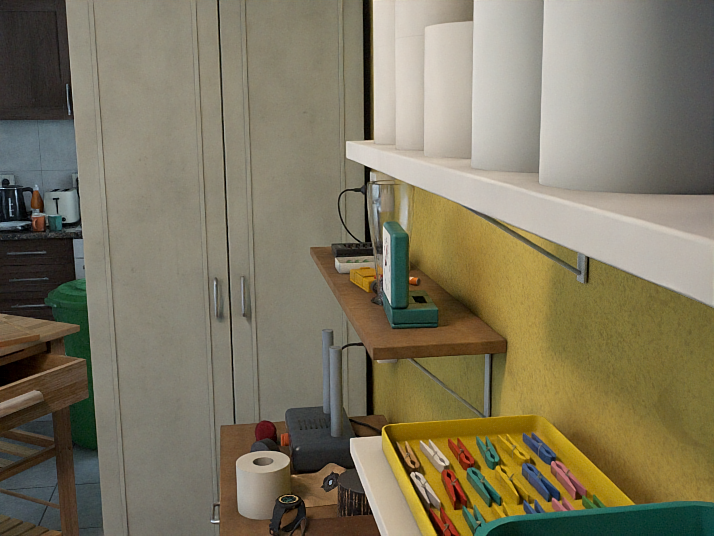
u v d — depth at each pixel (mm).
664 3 355
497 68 496
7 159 5028
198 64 2204
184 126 2229
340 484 1641
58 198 4743
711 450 722
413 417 1924
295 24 2227
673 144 364
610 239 310
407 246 1290
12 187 4813
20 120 5000
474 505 831
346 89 2278
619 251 303
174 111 2218
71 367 2617
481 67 511
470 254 1419
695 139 363
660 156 366
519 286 1185
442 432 1012
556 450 977
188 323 2326
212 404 2375
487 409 1337
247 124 2251
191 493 2416
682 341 762
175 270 2294
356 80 2278
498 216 437
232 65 2220
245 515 1680
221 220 2289
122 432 2352
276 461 1704
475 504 855
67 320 3816
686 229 266
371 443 1022
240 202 2288
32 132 5022
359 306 1462
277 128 2268
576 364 999
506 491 883
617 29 366
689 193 367
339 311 2387
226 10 2193
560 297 1039
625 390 876
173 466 2393
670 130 364
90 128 2193
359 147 878
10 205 4814
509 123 495
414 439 1008
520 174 482
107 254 2255
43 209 5112
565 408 1037
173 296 2306
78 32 2147
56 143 5055
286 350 2383
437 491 884
